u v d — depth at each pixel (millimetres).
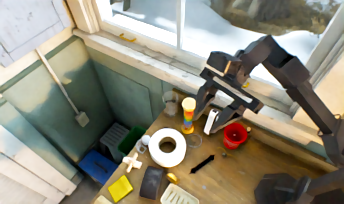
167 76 1028
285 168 883
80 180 1767
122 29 1063
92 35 1147
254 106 413
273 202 762
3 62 882
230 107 432
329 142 461
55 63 1203
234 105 435
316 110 456
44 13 936
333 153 455
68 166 1578
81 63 1364
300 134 757
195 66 949
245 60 434
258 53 430
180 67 965
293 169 879
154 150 903
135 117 1674
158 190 855
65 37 1187
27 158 1200
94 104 1646
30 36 928
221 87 465
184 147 905
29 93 1145
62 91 1313
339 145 449
